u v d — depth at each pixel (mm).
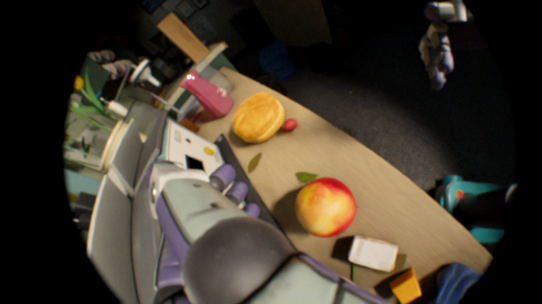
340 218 114
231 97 418
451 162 622
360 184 170
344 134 207
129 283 50
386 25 1385
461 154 597
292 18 1254
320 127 230
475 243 72
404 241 119
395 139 865
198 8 1730
